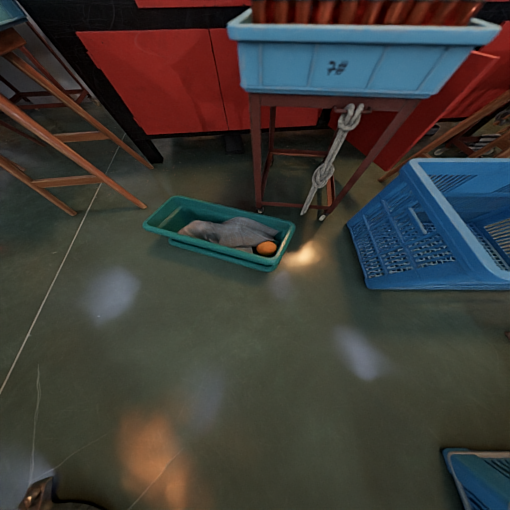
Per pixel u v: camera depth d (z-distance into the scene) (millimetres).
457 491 354
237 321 524
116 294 568
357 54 237
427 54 231
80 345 492
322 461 375
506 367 462
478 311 537
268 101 316
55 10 447
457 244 294
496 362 468
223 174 893
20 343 495
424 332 506
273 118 688
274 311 539
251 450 384
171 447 387
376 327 514
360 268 614
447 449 375
